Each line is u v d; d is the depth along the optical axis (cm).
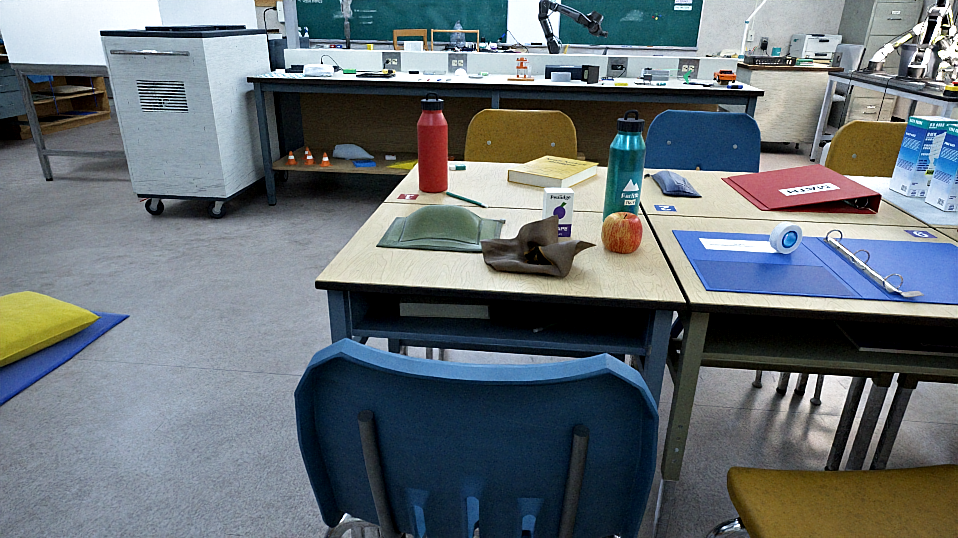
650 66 363.3
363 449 64.9
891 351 104.0
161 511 143.4
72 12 365.8
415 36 721.2
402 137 400.6
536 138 210.1
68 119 592.2
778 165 490.4
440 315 114.0
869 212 136.3
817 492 90.6
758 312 92.1
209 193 333.2
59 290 254.5
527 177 154.6
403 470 68.2
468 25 710.1
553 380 55.4
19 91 503.1
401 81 328.9
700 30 686.5
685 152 215.6
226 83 326.2
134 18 363.2
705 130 212.8
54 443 165.2
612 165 120.9
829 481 92.6
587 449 64.1
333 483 76.3
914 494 90.6
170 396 186.0
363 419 62.4
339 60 381.8
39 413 177.3
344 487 75.6
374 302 119.2
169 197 336.7
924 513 87.5
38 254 291.2
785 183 151.1
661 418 179.3
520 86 323.1
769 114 512.7
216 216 343.7
